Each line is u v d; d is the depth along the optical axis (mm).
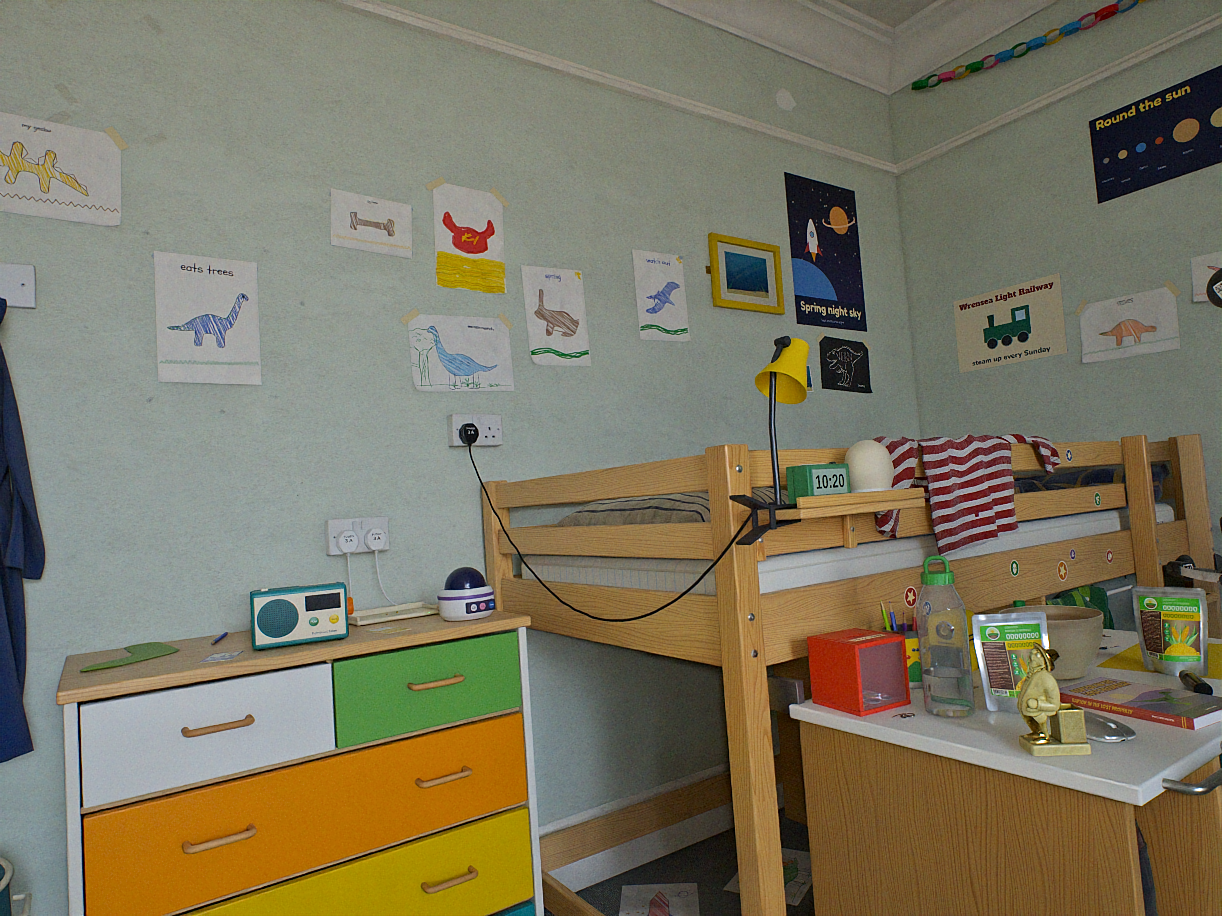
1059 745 950
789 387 1293
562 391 2270
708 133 2709
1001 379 2970
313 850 1350
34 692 1513
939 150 3136
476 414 2062
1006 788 972
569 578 1830
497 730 1565
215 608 1705
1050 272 2809
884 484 1338
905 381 3242
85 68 1655
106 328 1635
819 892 1232
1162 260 2515
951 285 3132
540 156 2299
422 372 2026
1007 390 2952
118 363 1642
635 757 2302
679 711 2411
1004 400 2963
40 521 1542
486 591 1631
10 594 1458
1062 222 2769
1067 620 1262
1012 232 2920
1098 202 2668
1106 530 2107
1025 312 2886
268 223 1841
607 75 2457
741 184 2781
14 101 1579
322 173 1925
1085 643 1265
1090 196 2690
